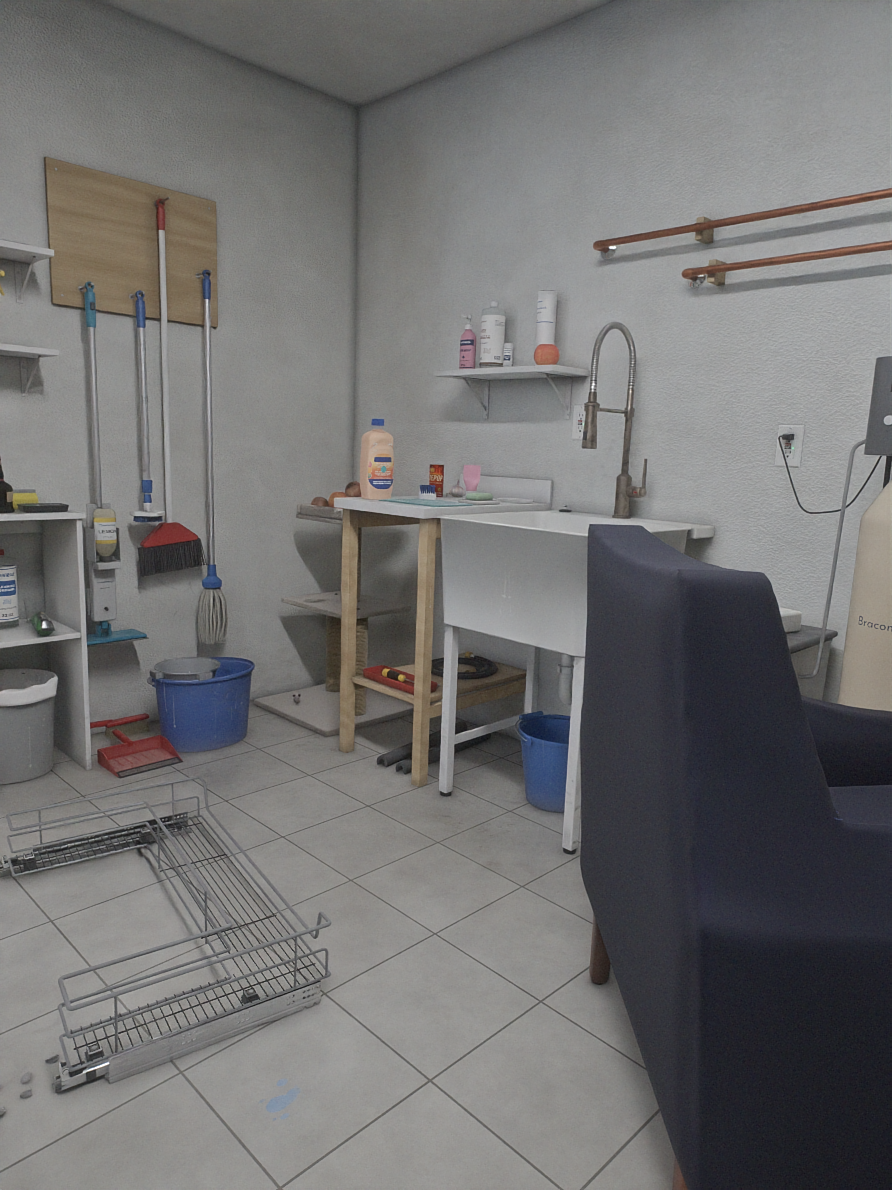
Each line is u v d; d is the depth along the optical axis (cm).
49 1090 137.9
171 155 288.3
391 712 328.0
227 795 252.5
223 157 301.7
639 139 251.0
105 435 286.6
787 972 92.9
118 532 279.9
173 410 302.6
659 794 104.7
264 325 323.5
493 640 314.5
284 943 179.7
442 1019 157.9
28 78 254.5
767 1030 94.1
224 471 320.8
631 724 118.9
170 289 293.2
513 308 291.8
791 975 92.9
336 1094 139.0
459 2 256.5
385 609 320.5
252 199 312.1
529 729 262.8
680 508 253.1
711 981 94.4
